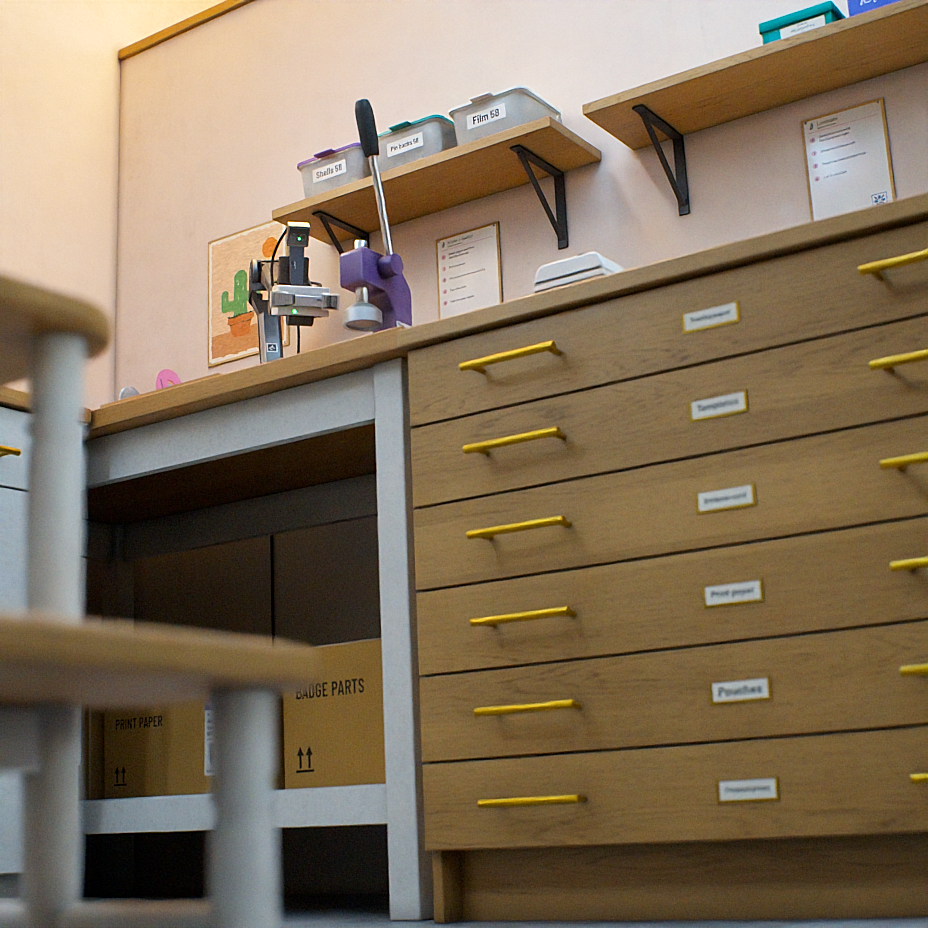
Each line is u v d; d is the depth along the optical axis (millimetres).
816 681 1814
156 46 3809
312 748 2527
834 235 1878
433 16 3285
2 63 3536
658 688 1934
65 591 934
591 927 1888
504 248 3074
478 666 2096
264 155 3517
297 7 3535
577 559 2033
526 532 2086
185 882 3302
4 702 877
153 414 2591
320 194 3117
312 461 2976
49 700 872
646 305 2033
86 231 3689
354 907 2581
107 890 3322
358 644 2501
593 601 2008
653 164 2902
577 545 2036
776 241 1921
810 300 1897
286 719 2572
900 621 1770
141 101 3807
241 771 817
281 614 3262
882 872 1794
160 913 842
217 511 3331
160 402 2574
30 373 968
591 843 1953
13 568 2482
